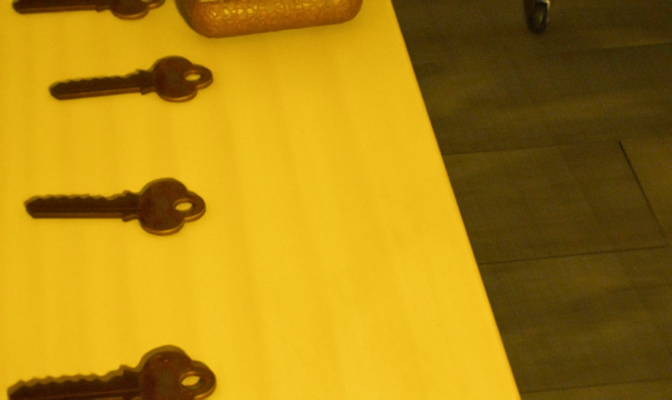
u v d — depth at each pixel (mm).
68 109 519
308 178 492
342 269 459
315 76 535
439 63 1817
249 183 489
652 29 1874
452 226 474
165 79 529
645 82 1789
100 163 497
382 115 518
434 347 434
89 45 549
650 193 1633
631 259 1553
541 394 1409
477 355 431
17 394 415
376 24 560
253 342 435
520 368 1435
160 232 468
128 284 453
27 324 440
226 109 520
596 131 1717
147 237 469
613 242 1572
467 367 428
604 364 1440
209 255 463
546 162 1672
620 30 1872
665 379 1425
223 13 540
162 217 473
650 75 1800
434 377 425
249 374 425
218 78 534
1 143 505
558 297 1510
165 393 416
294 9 545
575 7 1911
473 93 1771
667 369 1435
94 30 556
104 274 456
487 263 1549
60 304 446
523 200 1623
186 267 459
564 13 1900
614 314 1492
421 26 1877
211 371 422
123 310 445
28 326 439
